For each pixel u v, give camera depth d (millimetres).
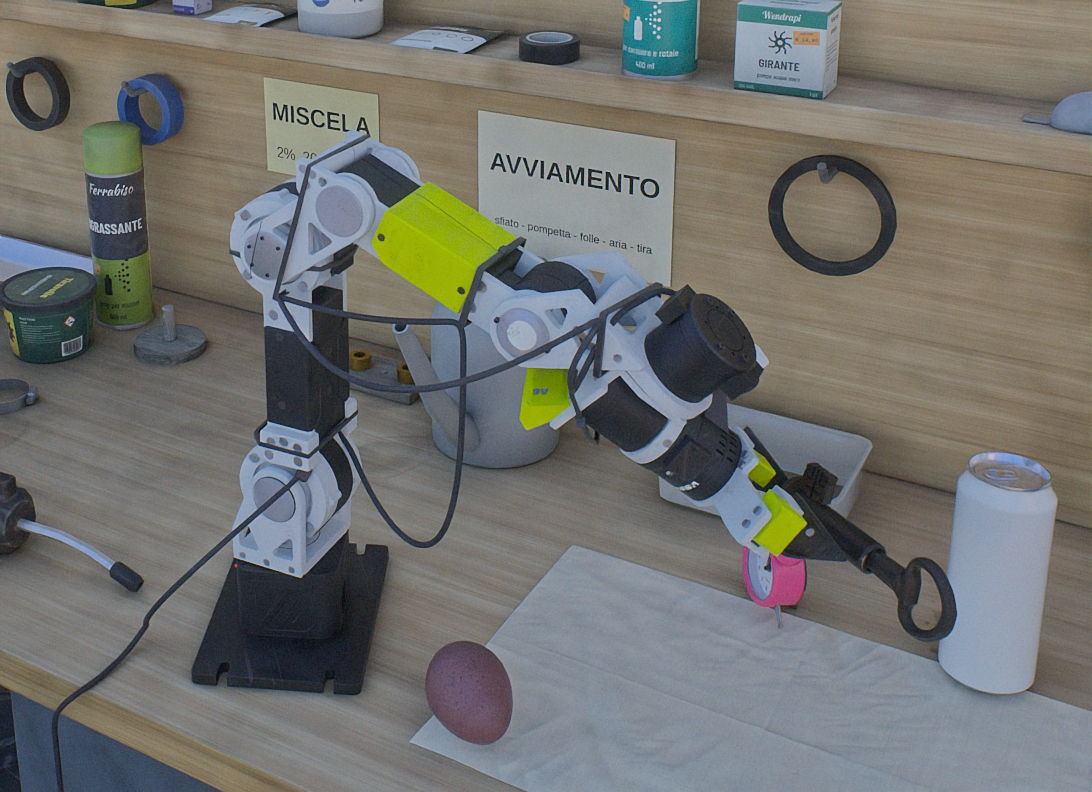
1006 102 1188
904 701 1057
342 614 1146
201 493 1348
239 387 1547
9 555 1260
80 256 1829
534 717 1049
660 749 1016
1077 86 1176
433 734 1034
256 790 1015
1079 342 1225
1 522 1235
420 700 1071
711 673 1091
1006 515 1019
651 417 953
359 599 1174
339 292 1090
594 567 1222
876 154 1278
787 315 1361
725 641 1126
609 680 1086
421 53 1350
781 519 915
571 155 1441
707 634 1134
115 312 1685
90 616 1176
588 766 1001
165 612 1178
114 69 1749
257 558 1121
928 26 1227
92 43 1758
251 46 1456
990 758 1000
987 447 1290
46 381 1570
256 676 1086
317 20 1437
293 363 1064
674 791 978
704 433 966
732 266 1379
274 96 1625
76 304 1597
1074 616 1147
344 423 1117
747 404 1407
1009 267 1241
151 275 1715
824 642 1122
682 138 1374
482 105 1483
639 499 1322
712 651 1115
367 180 1019
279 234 1033
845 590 1186
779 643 1122
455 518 1299
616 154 1414
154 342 1629
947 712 1044
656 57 1265
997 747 1010
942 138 1114
